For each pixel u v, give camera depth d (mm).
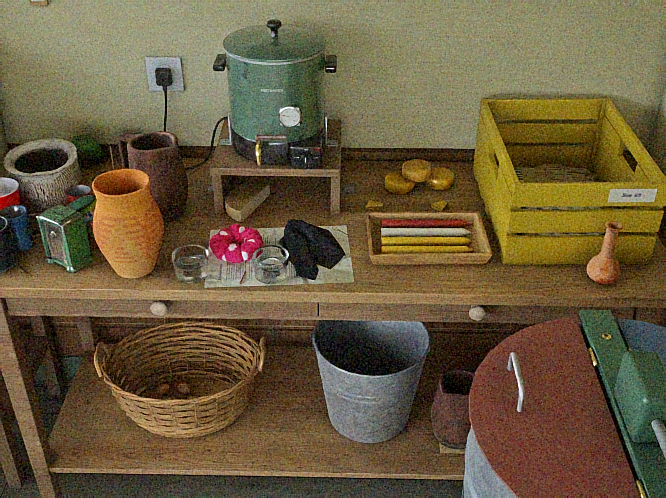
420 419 2109
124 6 1855
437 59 1909
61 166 1876
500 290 1606
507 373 1151
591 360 1174
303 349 2332
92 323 2291
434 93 1956
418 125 2005
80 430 2077
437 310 1678
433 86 1946
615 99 1955
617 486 989
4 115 2016
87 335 2296
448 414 1957
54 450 2023
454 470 1972
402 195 1908
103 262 1682
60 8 1862
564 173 1912
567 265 1676
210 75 1944
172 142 1743
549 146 1965
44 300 1686
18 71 1950
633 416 1025
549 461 1020
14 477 2154
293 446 2033
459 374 2011
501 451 1033
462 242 1708
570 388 1127
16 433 2336
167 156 1725
